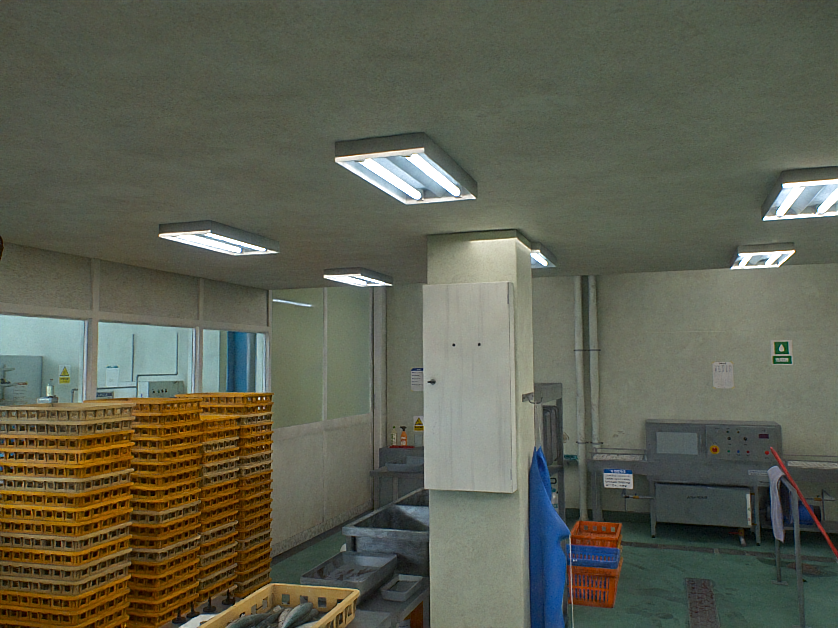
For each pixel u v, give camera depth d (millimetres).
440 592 3777
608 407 8556
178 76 1775
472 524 3746
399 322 9486
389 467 6706
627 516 8406
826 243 4359
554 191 2974
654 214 3455
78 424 3642
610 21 1508
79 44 1603
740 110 2049
